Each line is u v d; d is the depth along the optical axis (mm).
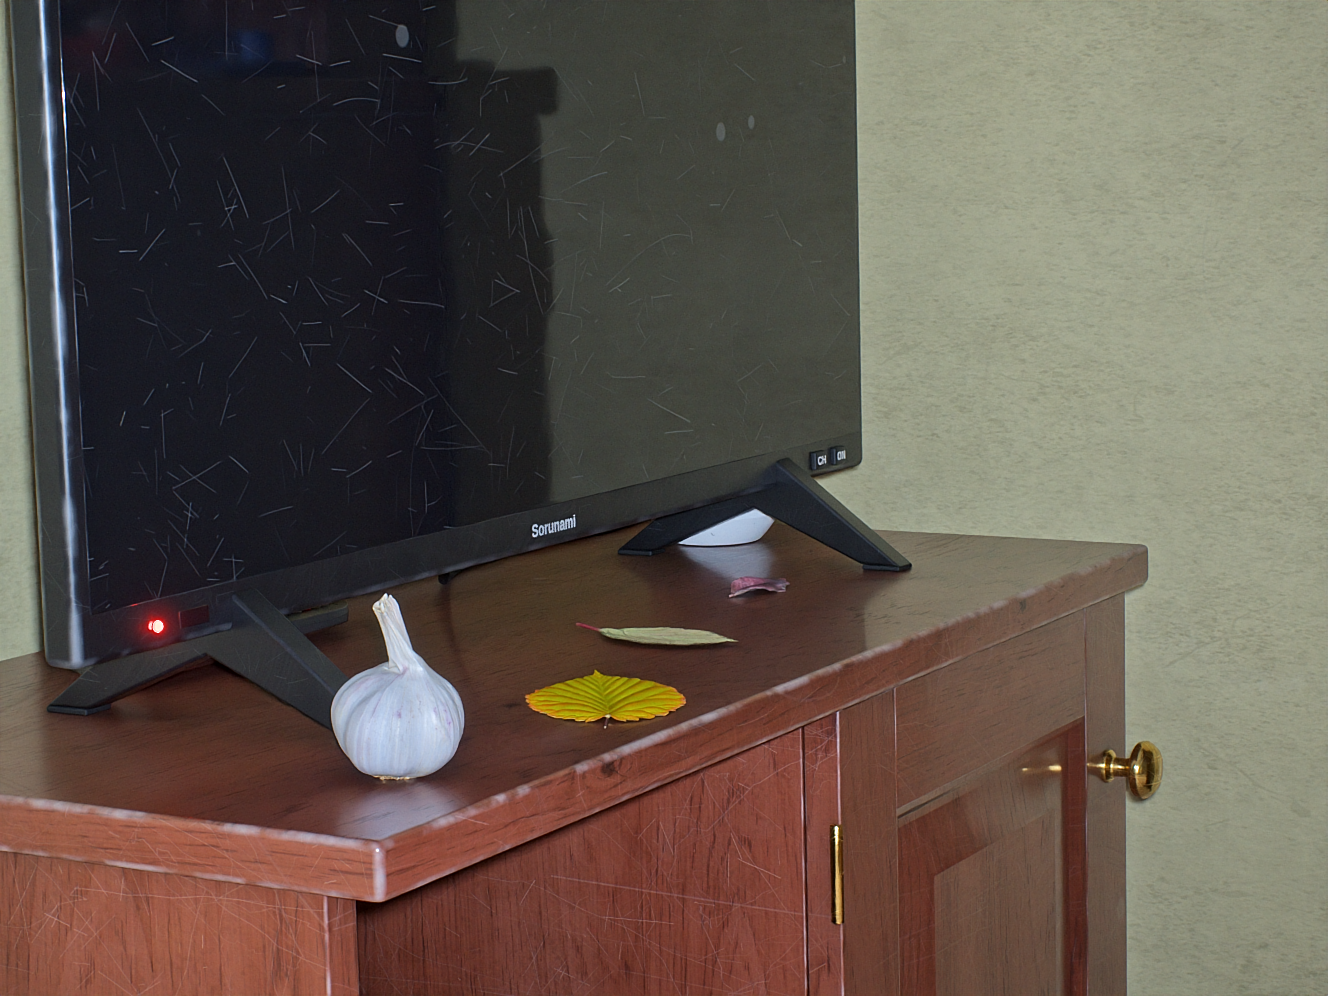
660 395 1584
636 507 1568
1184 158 2007
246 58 1261
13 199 1484
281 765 1209
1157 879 2084
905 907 1520
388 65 1352
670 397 1594
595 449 1528
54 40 1157
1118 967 1776
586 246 1511
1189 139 2003
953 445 2122
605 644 1467
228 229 1256
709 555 1755
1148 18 2007
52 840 1156
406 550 1383
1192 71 1996
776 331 1698
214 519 1256
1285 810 2029
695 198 1608
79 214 1173
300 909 1107
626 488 1558
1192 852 2068
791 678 1367
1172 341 2028
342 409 1333
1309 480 1991
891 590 1610
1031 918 1656
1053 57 2046
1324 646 2000
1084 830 1721
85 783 1185
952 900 1559
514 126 1447
